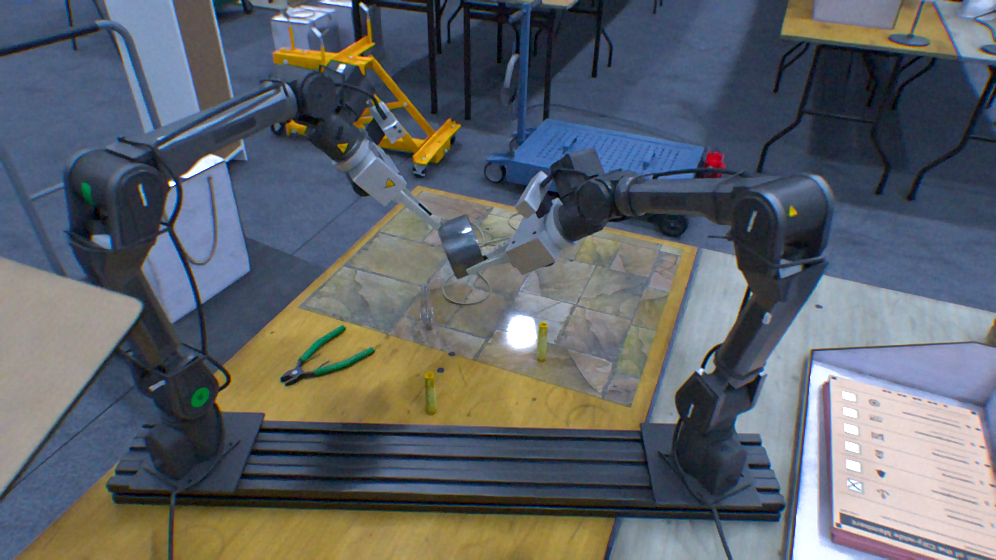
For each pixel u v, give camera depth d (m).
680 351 1.181
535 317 1.250
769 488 0.902
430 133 3.511
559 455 0.940
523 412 1.058
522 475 0.911
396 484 0.896
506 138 3.708
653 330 1.225
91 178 0.678
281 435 0.961
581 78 4.514
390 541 0.872
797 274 0.674
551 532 0.887
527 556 0.858
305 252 2.761
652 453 0.938
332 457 0.939
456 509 0.903
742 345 0.753
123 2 2.754
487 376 1.122
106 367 2.195
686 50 5.053
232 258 2.215
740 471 0.873
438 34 4.806
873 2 2.988
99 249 0.688
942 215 3.096
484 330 1.217
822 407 1.072
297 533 0.879
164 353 0.798
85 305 0.462
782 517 0.911
